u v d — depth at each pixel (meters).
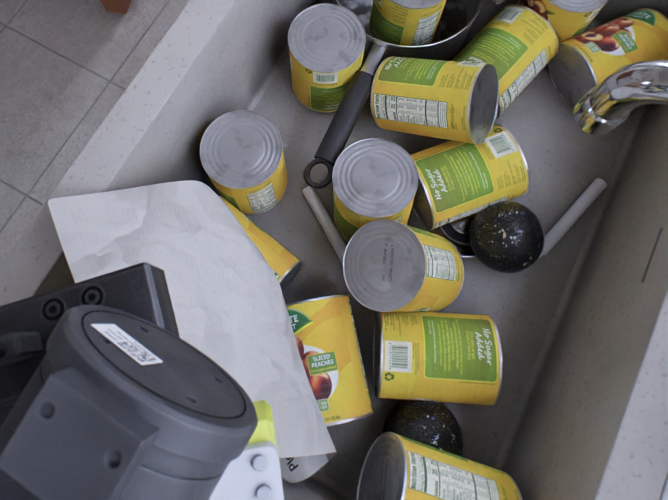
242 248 0.468
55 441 0.123
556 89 0.681
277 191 0.610
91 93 1.499
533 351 0.585
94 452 0.121
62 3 1.593
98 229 0.422
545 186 0.642
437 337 0.524
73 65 1.528
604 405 0.434
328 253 0.624
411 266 0.501
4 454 0.123
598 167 0.648
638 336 0.437
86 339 0.143
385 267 0.513
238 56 0.590
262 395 0.424
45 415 0.125
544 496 0.451
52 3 1.594
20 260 0.451
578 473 0.421
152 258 0.410
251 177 0.549
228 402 0.156
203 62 0.524
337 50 0.592
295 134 0.671
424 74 0.576
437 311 0.601
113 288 0.198
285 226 0.635
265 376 0.430
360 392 0.521
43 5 1.593
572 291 0.599
